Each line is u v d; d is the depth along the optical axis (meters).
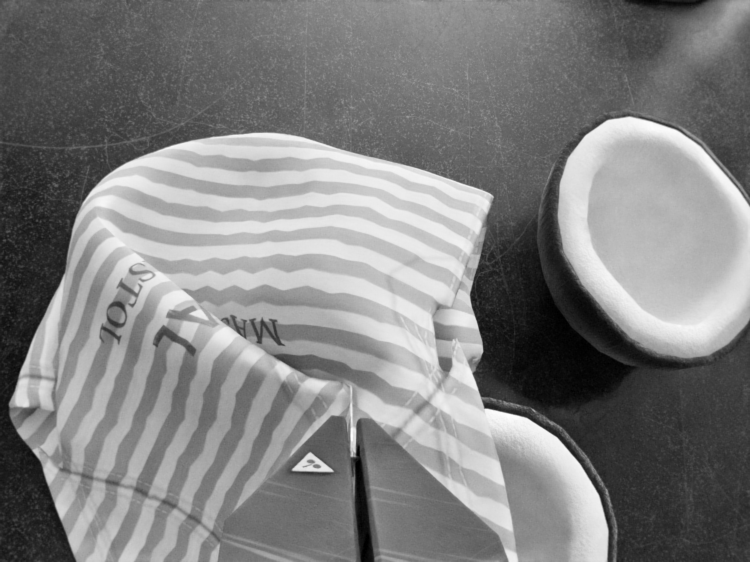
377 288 0.184
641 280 0.250
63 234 0.242
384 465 0.141
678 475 0.241
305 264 0.189
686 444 0.246
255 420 0.193
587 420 0.244
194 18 0.282
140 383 0.205
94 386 0.206
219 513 0.200
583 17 0.314
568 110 0.290
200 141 0.238
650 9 0.326
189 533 0.204
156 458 0.208
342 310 0.181
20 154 0.250
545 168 0.278
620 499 0.235
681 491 0.239
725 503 0.239
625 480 0.238
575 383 0.248
